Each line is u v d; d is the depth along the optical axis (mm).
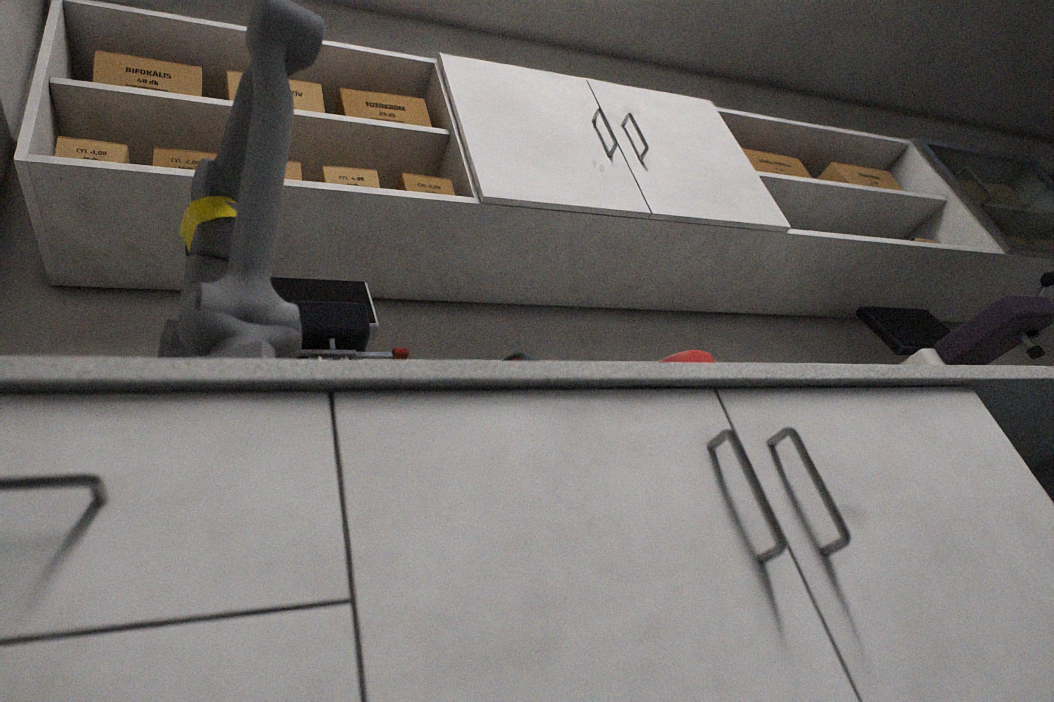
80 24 1365
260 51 745
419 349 1485
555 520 624
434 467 618
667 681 567
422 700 503
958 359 1595
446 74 1540
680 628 598
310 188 1225
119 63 1329
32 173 1090
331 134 1417
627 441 703
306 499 565
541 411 692
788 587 657
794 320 1949
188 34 1423
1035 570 770
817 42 2699
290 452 585
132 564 498
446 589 556
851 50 2764
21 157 1071
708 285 1733
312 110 1423
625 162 1548
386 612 532
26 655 448
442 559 570
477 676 524
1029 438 1219
